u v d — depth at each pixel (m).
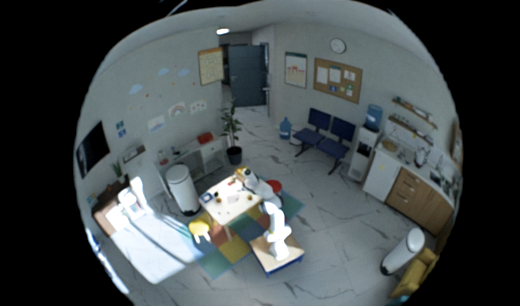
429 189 1.787
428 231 1.930
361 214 2.566
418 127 2.069
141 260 1.829
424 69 1.398
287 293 1.720
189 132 2.954
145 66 1.792
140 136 2.273
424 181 1.846
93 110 1.288
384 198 2.598
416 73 1.616
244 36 6.646
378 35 1.587
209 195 2.259
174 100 2.476
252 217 2.620
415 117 2.046
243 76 5.102
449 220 1.310
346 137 3.180
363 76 2.462
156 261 1.897
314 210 2.697
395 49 1.687
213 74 2.744
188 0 0.453
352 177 3.179
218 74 2.812
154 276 1.682
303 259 2.087
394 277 1.559
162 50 1.855
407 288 0.912
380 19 0.648
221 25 2.506
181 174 2.293
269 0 0.886
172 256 2.023
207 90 2.830
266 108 5.606
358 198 2.823
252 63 4.878
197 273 1.882
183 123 2.790
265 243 1.973
